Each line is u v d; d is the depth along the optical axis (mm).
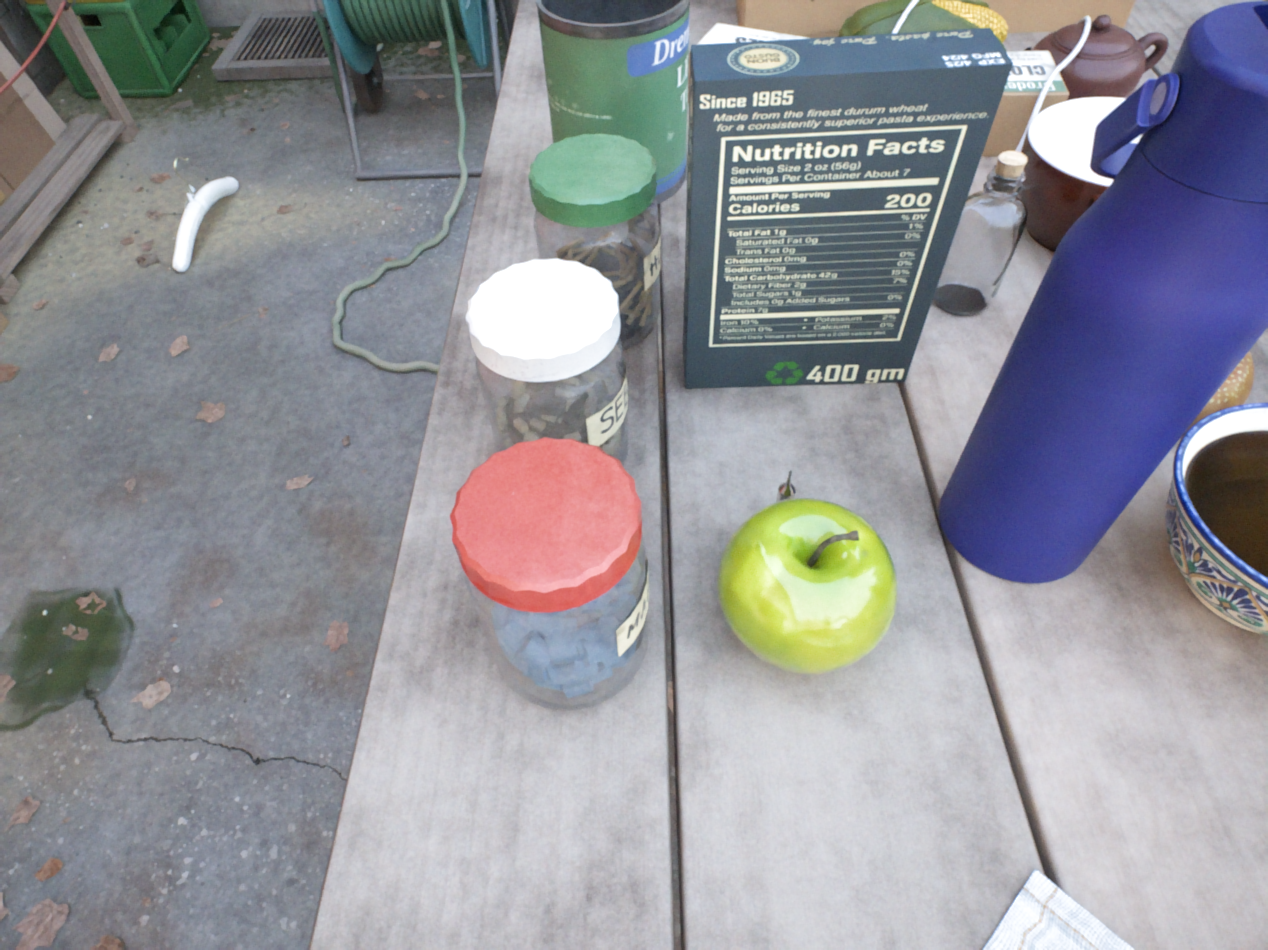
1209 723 350
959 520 397
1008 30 766
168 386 1689
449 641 392
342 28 1932
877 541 343
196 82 2576
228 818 1125
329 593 1348
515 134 699
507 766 353
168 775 1168
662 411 1572
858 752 349
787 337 459
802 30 773
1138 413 298
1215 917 305
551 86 570
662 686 373
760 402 483
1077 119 560
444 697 374
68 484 1531
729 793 341
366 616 1316
